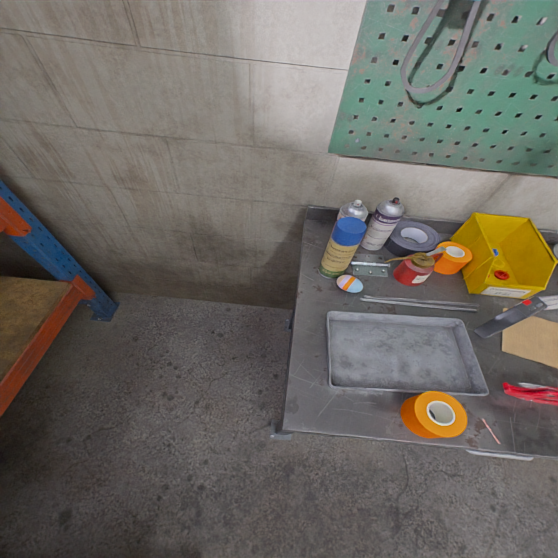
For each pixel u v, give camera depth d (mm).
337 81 658
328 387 627
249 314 1670
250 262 1321
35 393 1341
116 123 791
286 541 1091
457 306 782
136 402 1345
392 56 558
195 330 1587
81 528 1079
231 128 775
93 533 1073
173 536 1079
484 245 782
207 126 776
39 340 1128
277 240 1169
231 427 1307
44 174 970
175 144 831
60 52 660
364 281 813
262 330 1614
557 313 790
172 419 1311
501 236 914
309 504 1159
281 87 679
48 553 1038
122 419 1298
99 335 1532
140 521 1098
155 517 1107
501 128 656
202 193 985
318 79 658
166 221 1124
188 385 1407
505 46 534
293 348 677
